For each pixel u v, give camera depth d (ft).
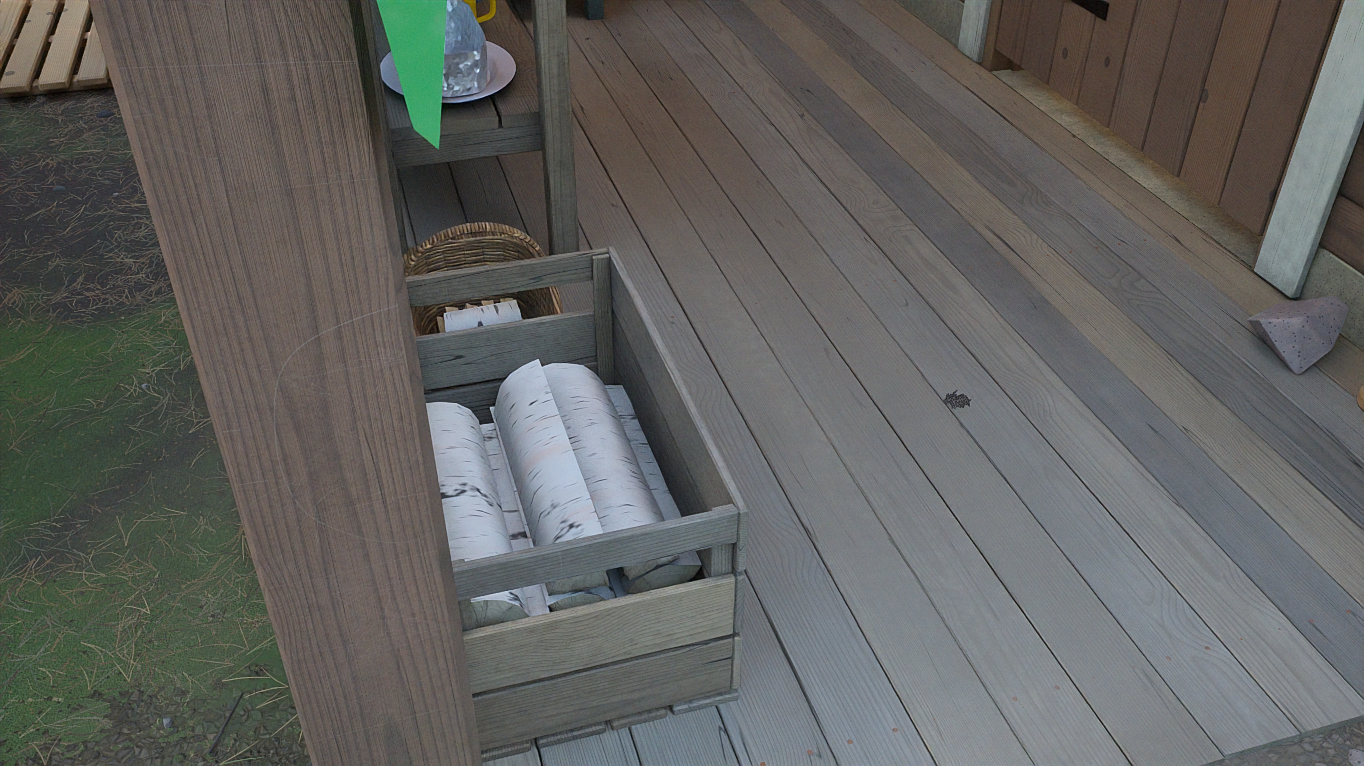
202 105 1.834
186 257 1.967
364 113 1.913
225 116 1.853
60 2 9.507
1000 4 8.342
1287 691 4.097
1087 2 7.366
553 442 4.277
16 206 6.939
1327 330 5.558
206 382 2.117
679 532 3.502
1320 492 4.936
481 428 4.659
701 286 6.220
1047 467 5.056
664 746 3.903
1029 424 5.293
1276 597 4.455
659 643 3.762
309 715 2.665
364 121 1.921
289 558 2.392
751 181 7.201
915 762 3.860
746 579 4.518
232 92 1.835
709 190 7.107
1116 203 6.992
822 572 4.551
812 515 4.803
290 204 1.965
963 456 5.111
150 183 1.883
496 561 3.358
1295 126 5.943
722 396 5.452
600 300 4.865
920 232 6.696
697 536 3.534
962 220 6.815
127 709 4.042
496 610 3.778
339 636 2.555
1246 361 5.697
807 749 3.899
